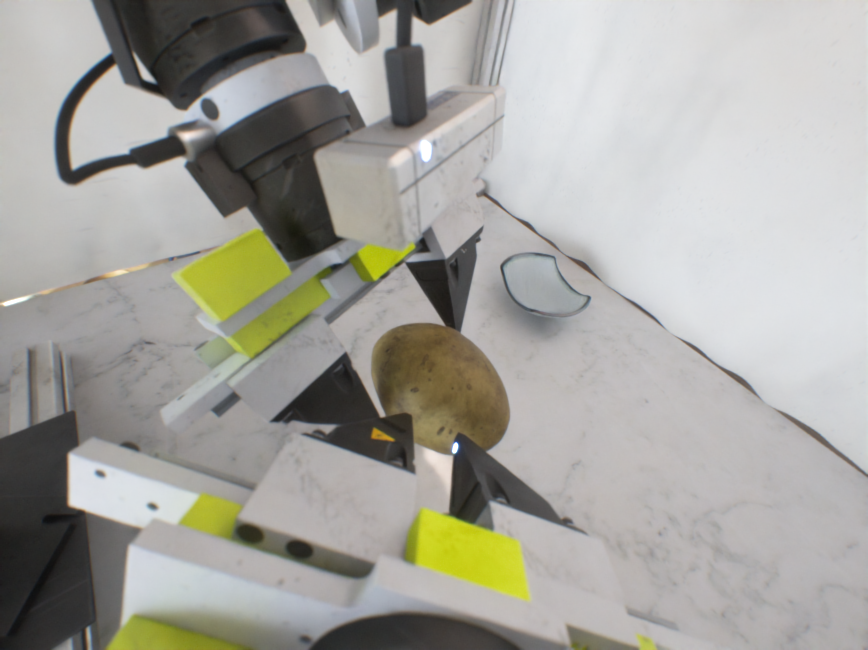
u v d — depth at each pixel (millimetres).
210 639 78
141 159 106
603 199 670
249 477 413
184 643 76
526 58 691
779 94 433
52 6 388
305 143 127
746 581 399
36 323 518
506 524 108
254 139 119
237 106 116
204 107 117
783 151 453
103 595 332
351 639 70
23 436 373
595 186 667
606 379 567
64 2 391
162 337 526
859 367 469
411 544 84
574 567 104
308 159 128
